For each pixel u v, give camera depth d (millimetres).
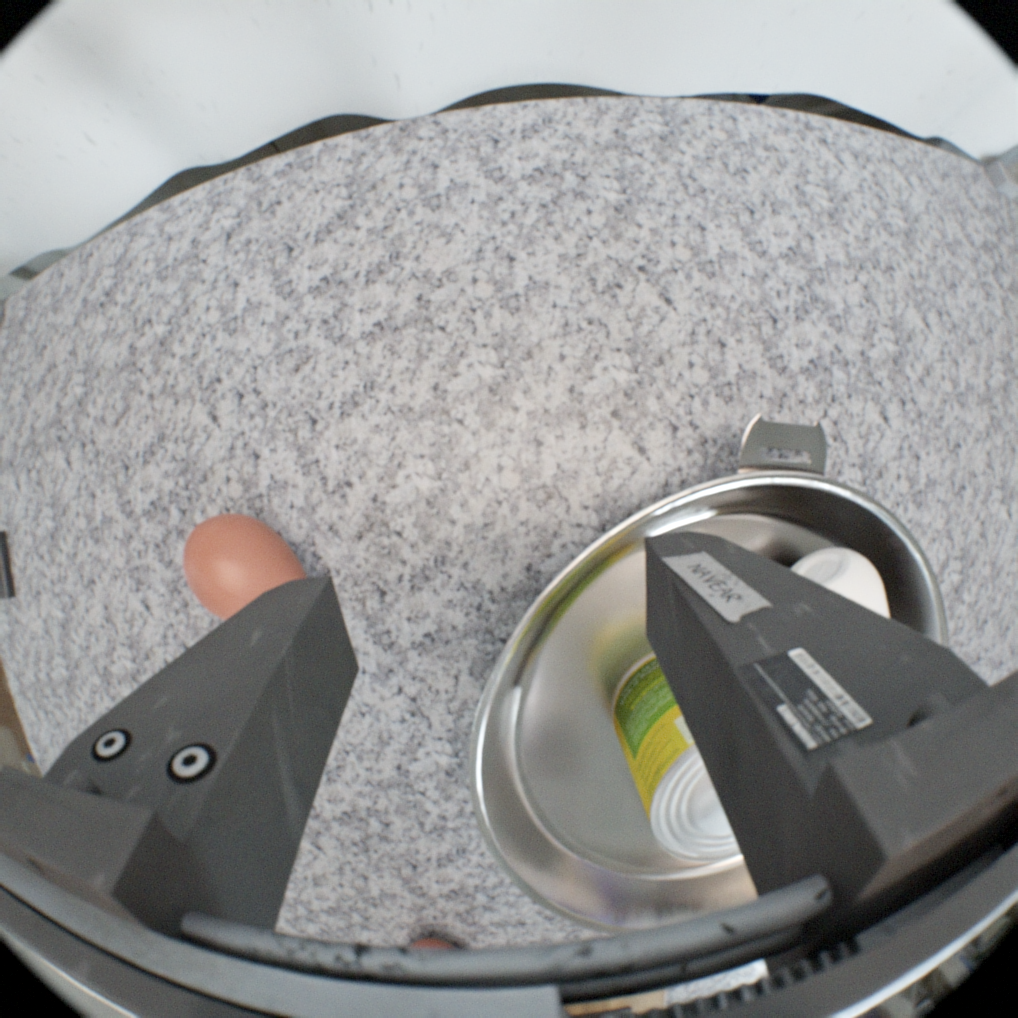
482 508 285
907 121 254
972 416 273
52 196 218
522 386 283
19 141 148
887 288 273
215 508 290
